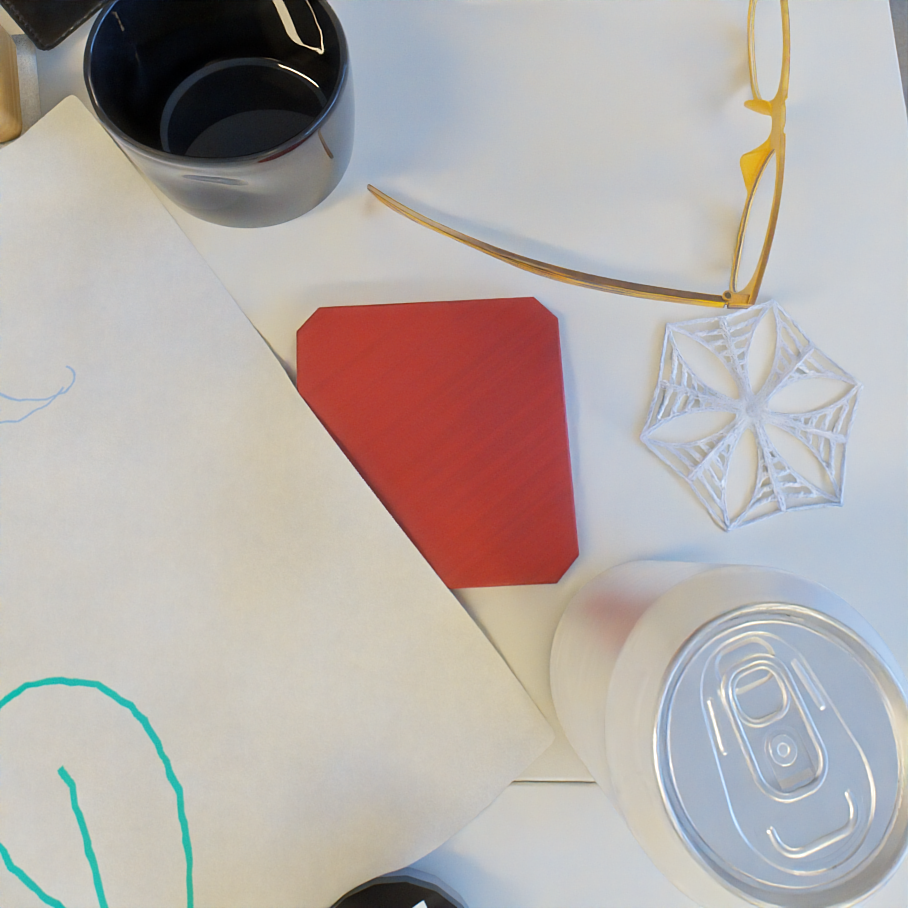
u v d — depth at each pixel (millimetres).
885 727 248
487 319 437
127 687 400
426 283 450
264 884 378
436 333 435
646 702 254
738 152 468
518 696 397
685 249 454
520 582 404
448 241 456
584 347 441
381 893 357
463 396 427
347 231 458
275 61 480
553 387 428
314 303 448
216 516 418
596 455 426
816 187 463
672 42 486
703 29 488
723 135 471
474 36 489
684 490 421
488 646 401
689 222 458
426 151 470
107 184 466
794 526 416
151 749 393
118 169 467
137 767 391
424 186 465
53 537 418
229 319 446
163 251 456
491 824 384
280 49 476
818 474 423
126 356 441
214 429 430
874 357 438
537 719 394
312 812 385
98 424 432
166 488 423
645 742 250
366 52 487
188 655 403
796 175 465
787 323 443
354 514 409
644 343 441
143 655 403
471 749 391
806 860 239
